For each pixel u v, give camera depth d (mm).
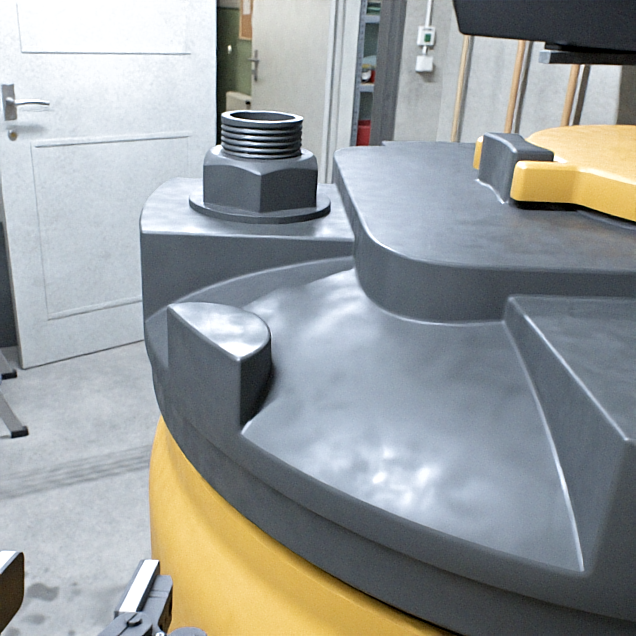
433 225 644
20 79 2442
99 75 2602
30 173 2572
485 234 626
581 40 1698
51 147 2586
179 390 597
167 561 717
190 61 2802
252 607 600
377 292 596
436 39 3329
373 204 703
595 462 407
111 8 2547
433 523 445
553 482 445
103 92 2633
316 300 621
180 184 846
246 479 549
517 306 543
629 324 520
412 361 534
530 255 576
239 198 719
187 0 2705
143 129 2779
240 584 613
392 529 457
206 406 558
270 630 586
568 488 440
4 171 2514
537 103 2896
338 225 720
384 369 531
